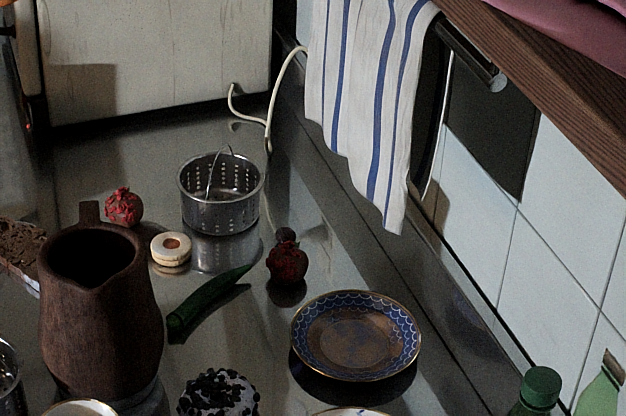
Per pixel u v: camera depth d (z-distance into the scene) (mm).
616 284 874
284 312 1211
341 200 1384
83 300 968
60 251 1041
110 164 1425
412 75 857
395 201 939
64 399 1087
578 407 968
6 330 1163
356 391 1119
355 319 1198
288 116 1538
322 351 1155
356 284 1255
